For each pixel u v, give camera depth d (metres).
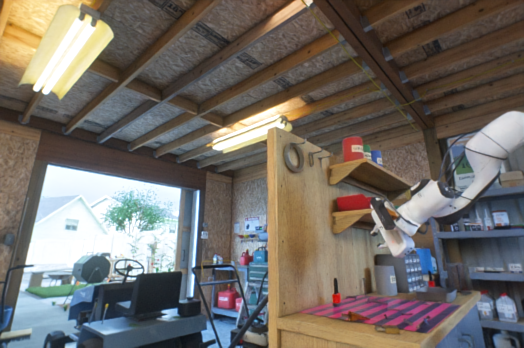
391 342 0.729
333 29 2.152
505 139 0.860
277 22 1.937
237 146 3.876
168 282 2.594
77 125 3.460
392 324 0.862
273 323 0.977
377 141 3.979
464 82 2.610
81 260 6.289
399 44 2.208
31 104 3.036
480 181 0.930
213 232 5.254
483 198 3.031
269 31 1.983
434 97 3.109
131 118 3.365
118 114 3.477
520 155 3.031
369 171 1.488
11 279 3.093
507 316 2.479
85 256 6.407
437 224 3.281
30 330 3.068
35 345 3.494
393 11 1.836
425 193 0.937
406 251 0.979
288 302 1.018
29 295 7.472
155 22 2.082
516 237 2.918
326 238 1.301
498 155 0.880
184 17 1.984
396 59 2.491
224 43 2.294
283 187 1.129
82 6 1.736
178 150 4.722
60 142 3.690
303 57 2.299
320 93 3.025
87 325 2.334
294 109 3.365
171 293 2.604
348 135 3.775
